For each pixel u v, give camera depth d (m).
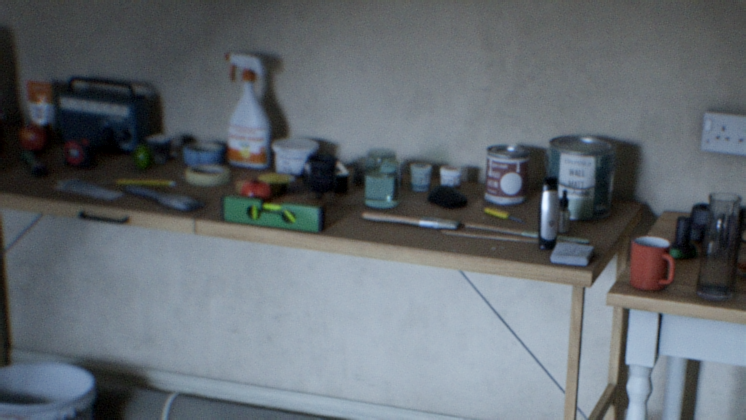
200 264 4.185
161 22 3.957
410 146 3.917
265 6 3.874
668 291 3.242
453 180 3.768
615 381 3.935
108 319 4.318
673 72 3.690
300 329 4.184
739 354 3.248
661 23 3.655
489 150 3.731
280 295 4.161
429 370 4.135
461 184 3.861
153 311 4.273
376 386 4.191
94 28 4.008
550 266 3.317
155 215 3.502
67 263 4.284
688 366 3.953
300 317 4.170
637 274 3.227
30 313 4.372
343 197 3.700
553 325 4.002
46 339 4.391
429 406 4.175
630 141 3.776
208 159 3.872
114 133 3.931
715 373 3.943
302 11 3.856
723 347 3.251
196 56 3.968
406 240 3.424
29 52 4.077
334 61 3.884
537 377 4.067
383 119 3.908
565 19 3.706
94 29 4.009
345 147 3.961
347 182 3.724
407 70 3.846
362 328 4.138
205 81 3.987
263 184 3.550
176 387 4.324
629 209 3.743
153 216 3.502
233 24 3.912
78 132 3.961
